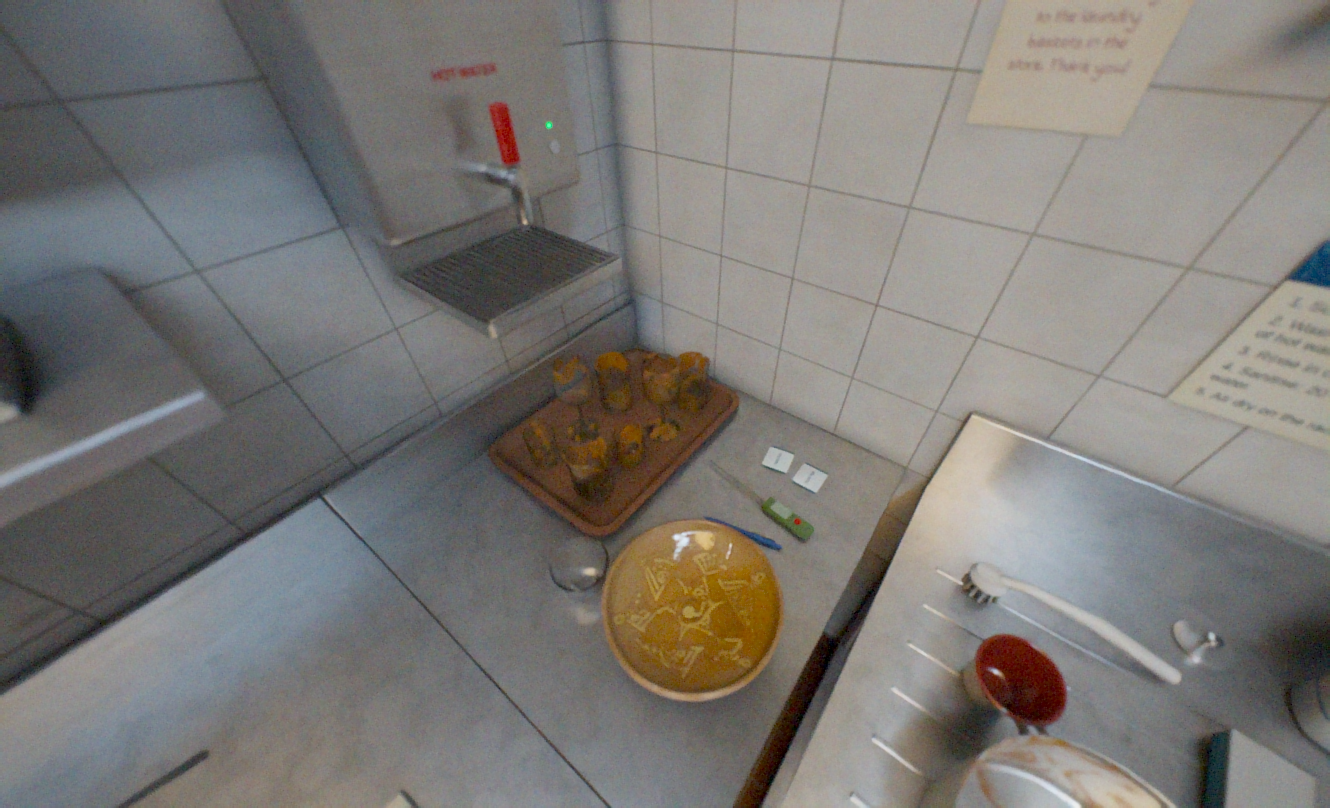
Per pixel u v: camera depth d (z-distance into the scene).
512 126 0.506
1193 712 0.580
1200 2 0.393
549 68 0.563
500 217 0.714
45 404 0.287
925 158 0.574
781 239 0.757
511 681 0.605
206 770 0.536
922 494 0.836
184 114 0.429
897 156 0.591
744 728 0.567
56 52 0.365
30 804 0.514
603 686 0.600
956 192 0.575
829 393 0.879
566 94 0.596
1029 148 0.511
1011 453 0.709
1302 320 0.458
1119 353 0.567
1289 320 0.463
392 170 0.476
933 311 0.674
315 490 0.677
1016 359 0.643
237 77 0.446
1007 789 0.519
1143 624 0.659
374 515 0.757
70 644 0.527
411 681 0.604
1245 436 0.539
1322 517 0.539
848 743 0.556
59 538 0.483
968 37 0.490
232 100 0.450
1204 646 0.629
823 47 0.573
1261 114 0.406
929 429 0.791
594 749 0.551
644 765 0.540
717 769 0.538
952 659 0.625
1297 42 0.376
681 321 1.016
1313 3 0.362
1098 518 0.685
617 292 1.033
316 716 0.576
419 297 0.624
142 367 0.314
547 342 0.925
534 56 0.542
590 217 0.877
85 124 0.389
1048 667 0.534
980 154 0.539
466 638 0.644
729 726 0.569
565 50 0.698
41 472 0.255
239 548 0.613
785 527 0.774
